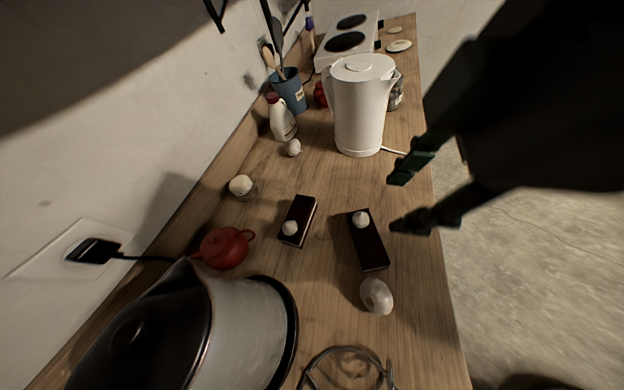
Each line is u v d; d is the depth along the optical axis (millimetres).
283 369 307
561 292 984
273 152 654
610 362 870
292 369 319
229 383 211
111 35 356
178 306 199
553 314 948
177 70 451
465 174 1417
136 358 181
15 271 289
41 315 318
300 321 352
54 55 307
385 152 545
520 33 84
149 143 406
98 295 363
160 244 424
